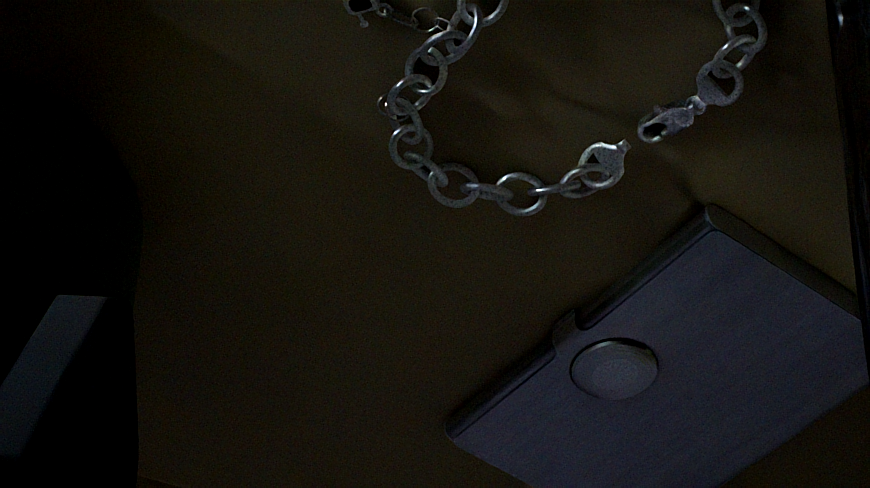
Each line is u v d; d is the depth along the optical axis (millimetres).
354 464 435
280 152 363
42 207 334
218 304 399
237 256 387
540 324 390
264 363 412
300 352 408
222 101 355
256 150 364
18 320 312
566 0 327
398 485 439
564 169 357
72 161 349
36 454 137
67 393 147
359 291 390
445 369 405
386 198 369
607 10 327
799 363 378
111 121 363
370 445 429
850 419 400
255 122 358
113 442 165
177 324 406
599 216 365
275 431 430
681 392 390
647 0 324
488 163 358
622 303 372
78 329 160
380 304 392
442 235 375
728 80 335
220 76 351
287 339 405
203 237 384
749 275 361
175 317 404
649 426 399
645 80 338
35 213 332
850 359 375
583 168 351
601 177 355
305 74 347
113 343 163
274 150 363
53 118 353
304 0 334
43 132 348
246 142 362
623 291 371
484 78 342
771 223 360
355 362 408
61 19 345
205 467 444
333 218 375
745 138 345
